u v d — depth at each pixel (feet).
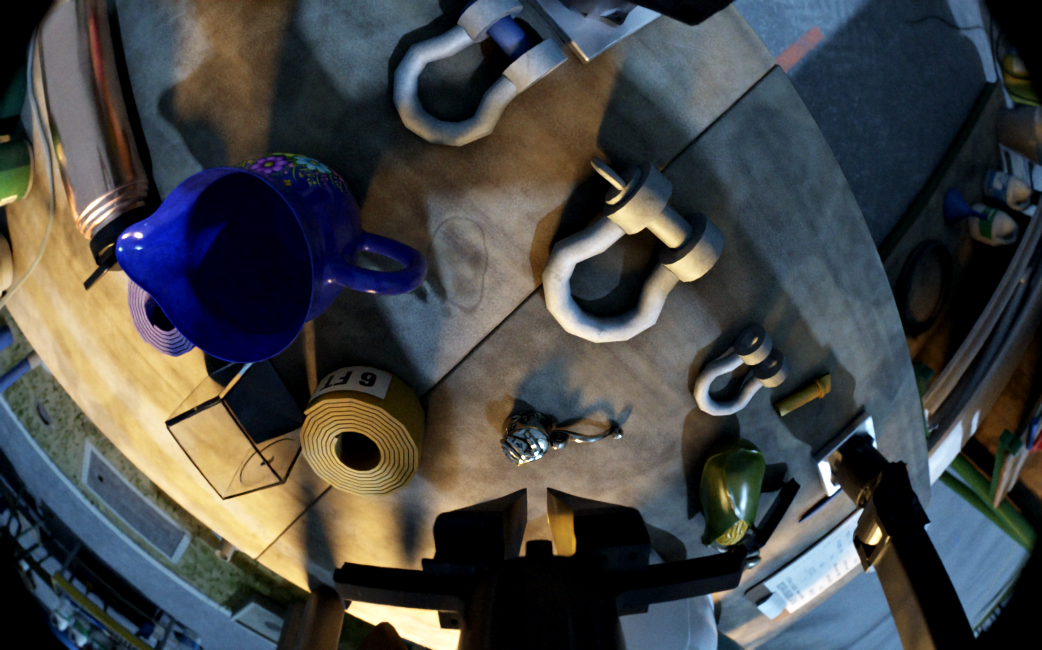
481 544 0.547
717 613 1.720
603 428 1.187
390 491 1.027
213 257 0.740
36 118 0.660
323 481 1.205
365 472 1.001
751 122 0.901
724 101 0.881
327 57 0.790
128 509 4.334
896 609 0.718
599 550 0.498
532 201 0.950
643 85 0.864
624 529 0.530
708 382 1.102
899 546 0.820
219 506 1.245
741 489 1.086
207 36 0.718
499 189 0.935
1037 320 2.289
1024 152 2.732
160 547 4.641
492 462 1.205
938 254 3.816
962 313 3.912
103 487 4.173
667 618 1.135
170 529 4.463
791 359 1.158
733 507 1.106
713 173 0.946
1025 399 2.464
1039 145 2.601
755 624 1.869
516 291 1.024
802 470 1.355
